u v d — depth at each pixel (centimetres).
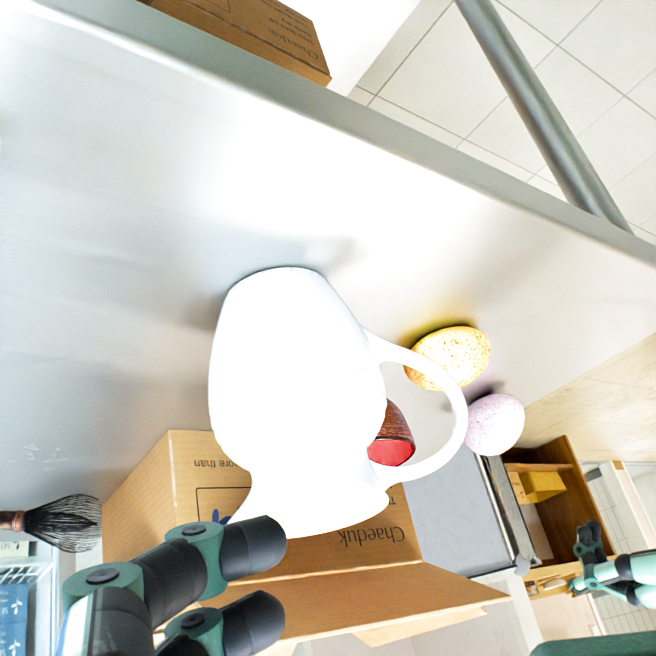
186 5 71.1
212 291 37.7
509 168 165.0
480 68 134.1
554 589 379.0
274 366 31.6
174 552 11.5
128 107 25.3
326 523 35.6
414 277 41.3
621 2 126.6
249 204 31.9
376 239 36.8
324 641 273.2
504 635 258.3
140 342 40.9
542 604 368.8
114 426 51.1
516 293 46.2
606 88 147.0
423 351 47.7
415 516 232.8
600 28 131.3
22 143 25.6
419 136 33.9
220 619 11.9
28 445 50.8
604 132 160.4
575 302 49.6
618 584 45.6
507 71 71.8
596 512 380.8
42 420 47.5
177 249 33.7
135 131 26.4
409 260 39.4
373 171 31.7
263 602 12.6
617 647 5.0
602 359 62.1
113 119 25.6
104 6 23.1
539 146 66.9
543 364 59.7
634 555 43.8
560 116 66.6
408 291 42.6
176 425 53.6
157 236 32.4
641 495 604.8
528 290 46.2
